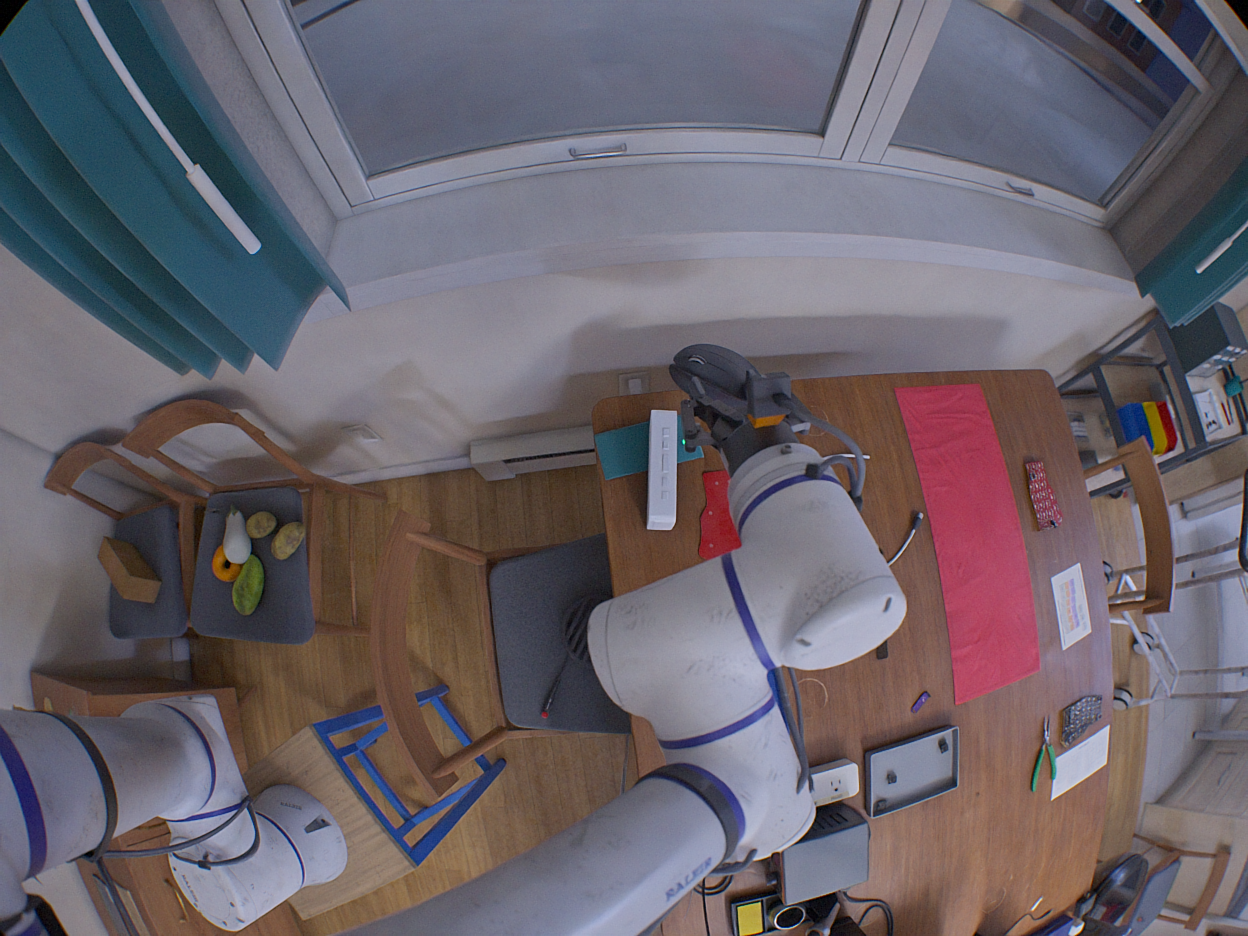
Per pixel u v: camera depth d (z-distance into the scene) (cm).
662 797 28.2
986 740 62.2
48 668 63.0
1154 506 75.7
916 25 40.2
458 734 119.4
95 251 27.3
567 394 115.6
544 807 125.6
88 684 68.1
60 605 74.9
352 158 57.7
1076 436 140.8
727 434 48.3
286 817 53.6
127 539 99.7
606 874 21.6
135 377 66.6
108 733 22.0
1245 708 94.2
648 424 76.4
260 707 130.2
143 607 94.5
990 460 75.4
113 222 25.1
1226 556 139.6
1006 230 70.5
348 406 102.5
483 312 79.8
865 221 68.4
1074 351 112.1
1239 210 25.9
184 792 33.0
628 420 76.9
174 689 92.2
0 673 42.0
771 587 33.4
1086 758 58.8
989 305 88.9
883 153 67.9
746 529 39.4
